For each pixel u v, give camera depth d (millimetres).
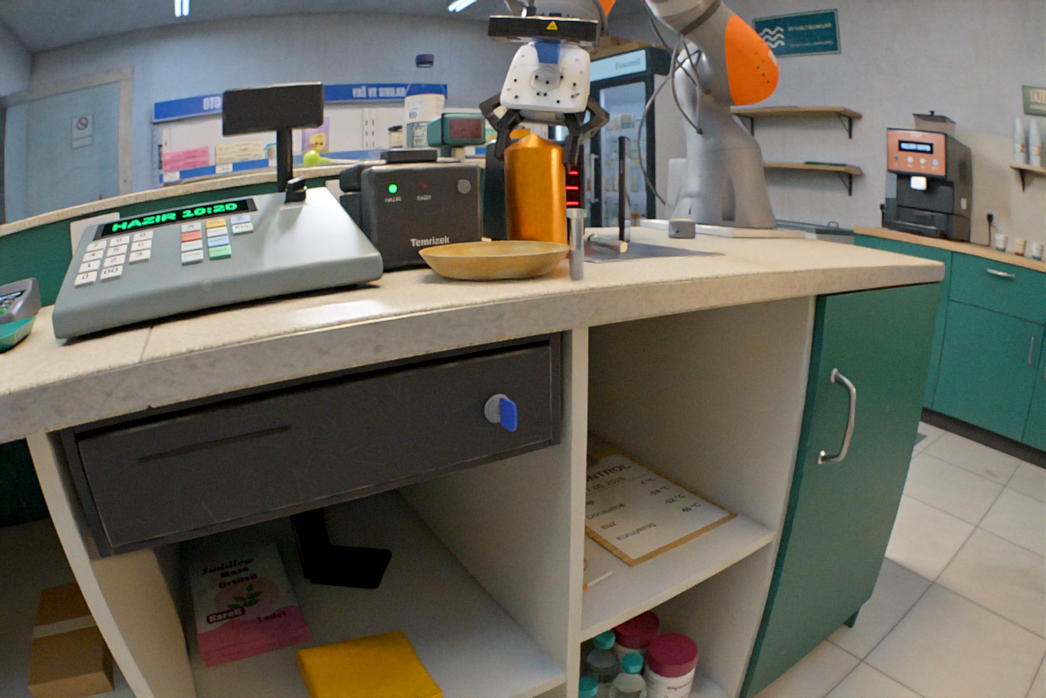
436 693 610
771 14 3091
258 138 2086
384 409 440
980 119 2170
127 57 2973
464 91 4548
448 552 919
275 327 376
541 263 526
